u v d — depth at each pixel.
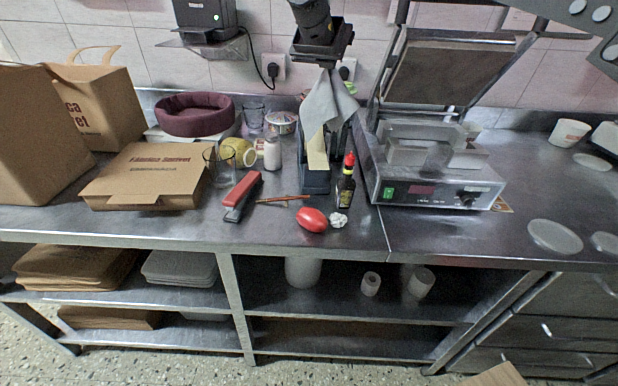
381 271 0.921
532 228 0.608
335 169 0.773
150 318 0.997
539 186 0.748
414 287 0.834
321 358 1.154
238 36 0.840
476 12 0.846
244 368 1.112
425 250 0.541
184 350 1.156
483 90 0.660
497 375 0.448
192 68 0.987
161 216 0.587
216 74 0.997
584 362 0.906
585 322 0.725
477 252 0.543
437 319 0.792
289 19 0.876
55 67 0.800
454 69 0.582
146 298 0.806
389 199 0.621
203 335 1.028
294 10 0.380
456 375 1.124
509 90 0.996
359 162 0.811
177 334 1.026
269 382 1.076
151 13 0.880
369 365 1.140
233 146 0.701
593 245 0.573
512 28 0.860
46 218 0.568
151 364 1.109
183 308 0.794
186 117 0.737
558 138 0.952
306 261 0.757
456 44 0.538
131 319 0.956
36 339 1.166
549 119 1.038
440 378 1.113
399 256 0.544
